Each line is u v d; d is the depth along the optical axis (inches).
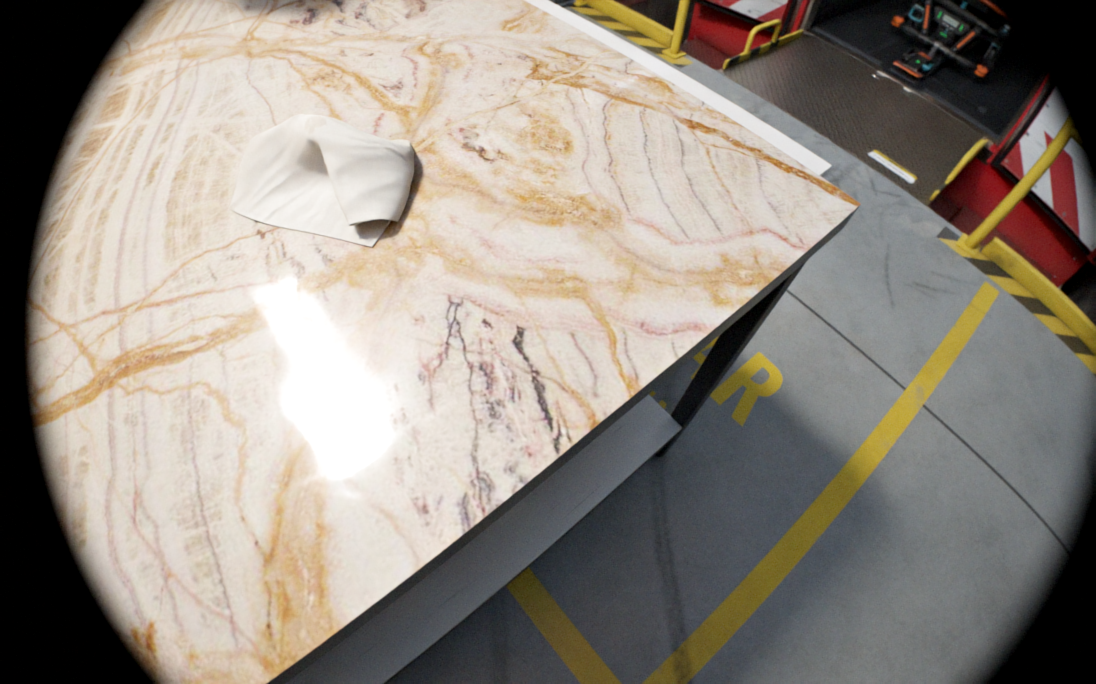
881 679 33.90
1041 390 48.29
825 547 39.56
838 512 41.14
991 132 75.44
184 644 8.87
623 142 17.94
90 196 15.97
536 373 12.74
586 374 12.78
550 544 30.99
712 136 18.38
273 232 15.04
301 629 9.33
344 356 12.79
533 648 35.09
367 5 23.80
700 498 41.60
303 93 19.25
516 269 14.55
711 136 18.38
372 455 11.42
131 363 12.36
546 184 16.56
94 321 13.02
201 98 19.21
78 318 13.05
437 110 18.65
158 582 9.49
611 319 13.73
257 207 15.42
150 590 9.37
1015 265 55.93
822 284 54.73
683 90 20.02
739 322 23.60
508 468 11.39
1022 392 48.09
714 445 44.18
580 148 17.65
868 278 55.56
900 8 102.23
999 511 41.12
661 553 39.12
